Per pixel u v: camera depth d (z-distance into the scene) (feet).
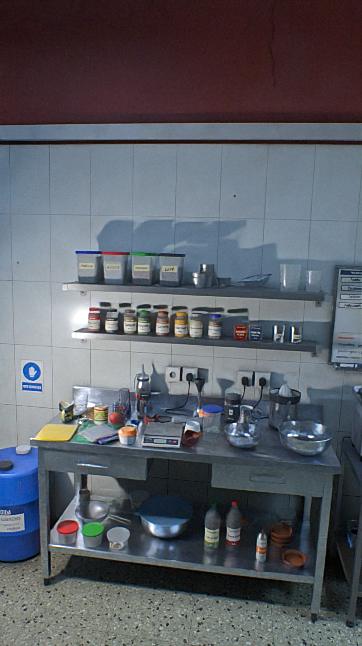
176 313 8.512
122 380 9.194
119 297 8.934
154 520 8.078
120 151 8.494
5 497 8.333
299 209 8.209
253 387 8.837
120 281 8.125
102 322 9.063
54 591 7.925
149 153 8.427
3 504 8.344
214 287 8.186
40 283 9.119
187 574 8.469
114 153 8.515
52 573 8.368
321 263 8.301
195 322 8.420
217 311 8.706
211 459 7.077
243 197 8.313
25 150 8.742
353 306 8.264
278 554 7.861
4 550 8.511
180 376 8.924
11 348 9.429
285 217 8.265
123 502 9.347
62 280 9.045
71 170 8.679
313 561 7.697
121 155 8.503
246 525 8.660
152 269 8.082
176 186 8.451
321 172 8.059
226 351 8.802
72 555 8.888
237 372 8.836
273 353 8.681
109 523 8.614
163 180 8.467
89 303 9.039
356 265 8.220
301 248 8.310
